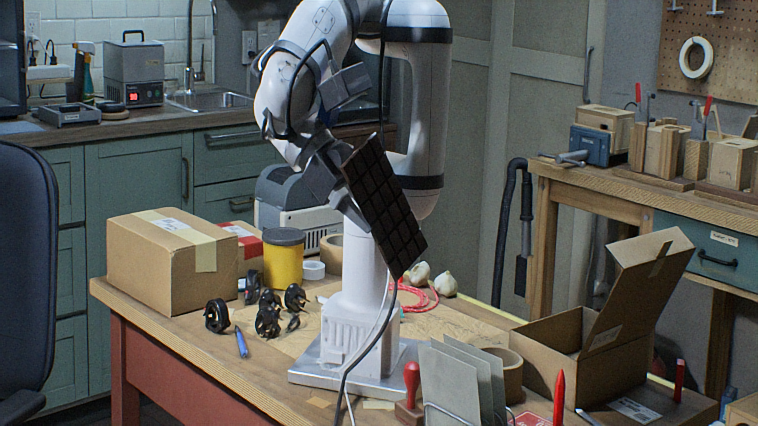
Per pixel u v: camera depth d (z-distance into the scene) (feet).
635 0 11.660
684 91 11.197
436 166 4.971
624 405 5.184
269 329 5.689
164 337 5.860
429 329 6.026
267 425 5.361
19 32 10.757
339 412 4.901
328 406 4.998
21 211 7.037
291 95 4.372
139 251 6.169
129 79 11.729
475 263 14.293
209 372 5.507
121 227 6.305
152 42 12.027
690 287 11.468
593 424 4.930
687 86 11.163
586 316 5.768
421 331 5.989
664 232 5.133
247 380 5.232
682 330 11.601
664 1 11.281
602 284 12.330
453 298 6.565
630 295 4.974
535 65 12.953
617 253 4.821
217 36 13.991
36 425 11.203
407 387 4.823
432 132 4.913
